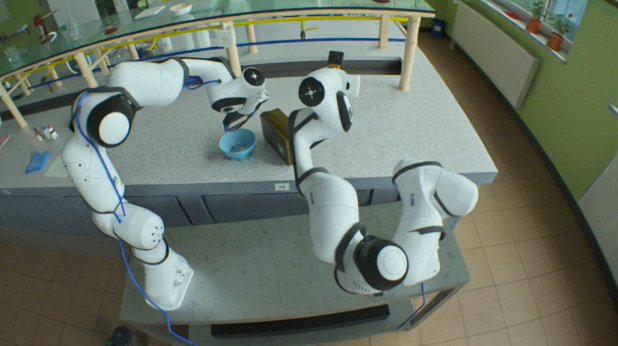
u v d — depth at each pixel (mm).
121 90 538
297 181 706
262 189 1221
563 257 1645
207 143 1353
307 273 976
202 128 1434
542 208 1962
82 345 1430
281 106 1515
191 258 1028
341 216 601
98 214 648
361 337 1404
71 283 1736
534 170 2244
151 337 1517
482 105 2929
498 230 1884
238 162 1256
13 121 1778
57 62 1623
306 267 991
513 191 2109
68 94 1999
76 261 1867
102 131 503
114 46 1606
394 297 893
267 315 880
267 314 882
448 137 1300
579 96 1735
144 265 844
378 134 1331
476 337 1408
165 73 637
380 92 1567
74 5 3418
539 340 1300
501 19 2663
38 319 1508
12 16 3535
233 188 1217
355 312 1384
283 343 1382
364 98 1531
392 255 534
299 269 987
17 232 1742
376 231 1070
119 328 1350
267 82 1691
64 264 1843
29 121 1725
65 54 1320
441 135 1311
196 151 1321
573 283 1494
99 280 1769
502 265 1697
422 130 1339
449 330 1467
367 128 1363
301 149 750
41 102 2025
